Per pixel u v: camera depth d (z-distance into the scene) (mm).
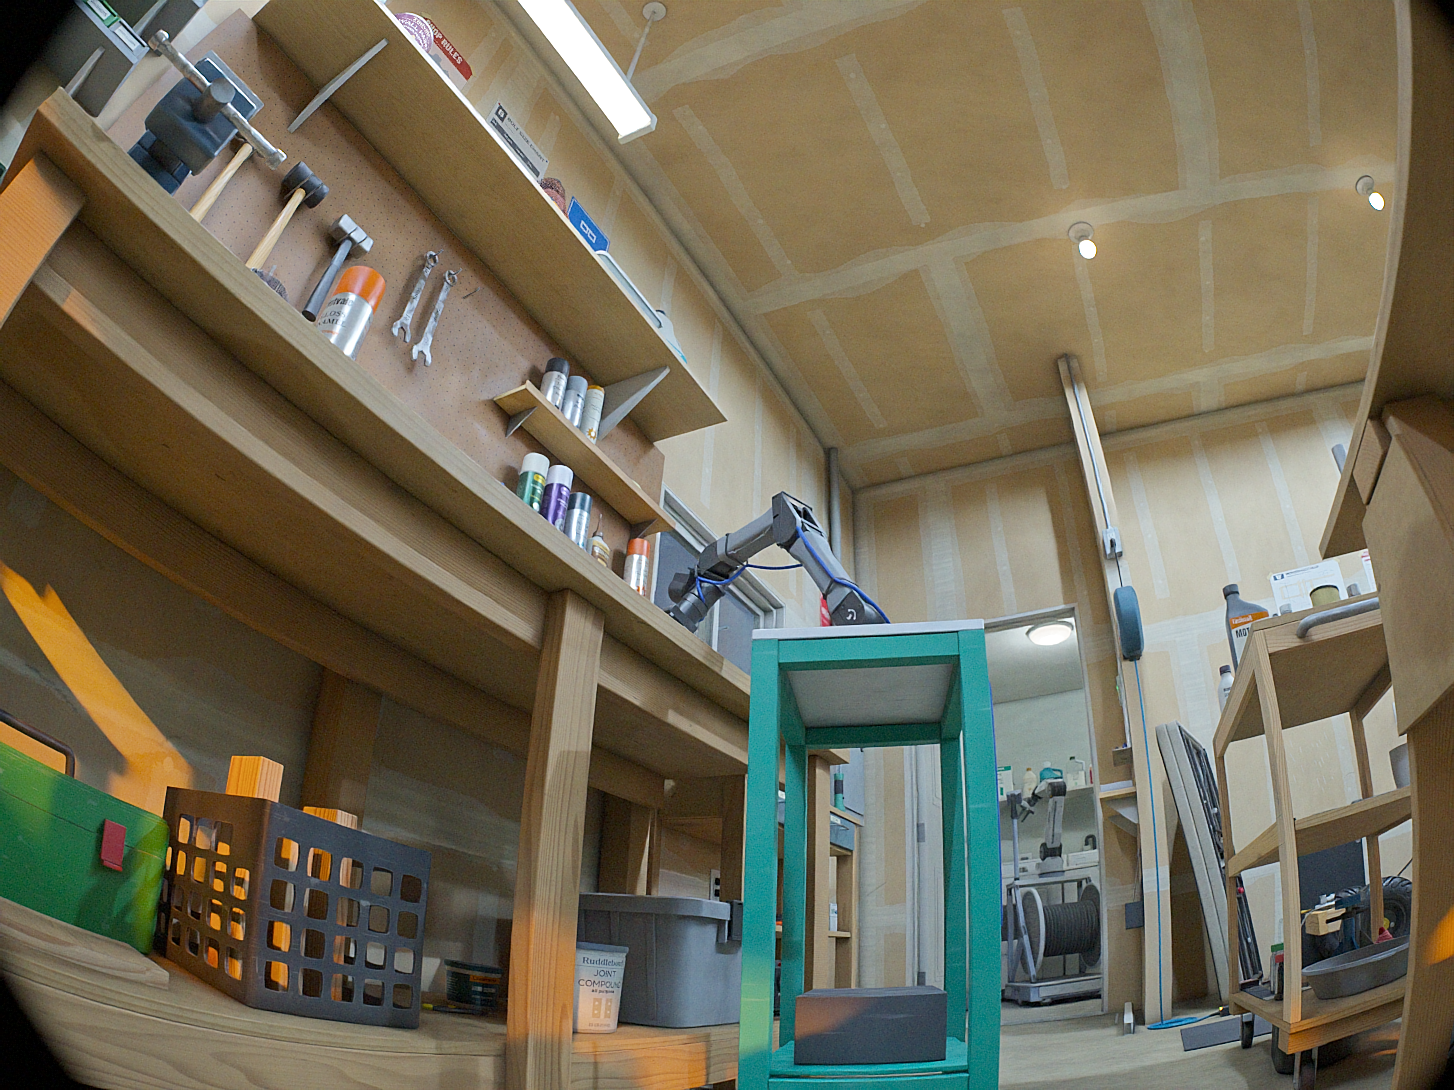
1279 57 2025
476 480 909
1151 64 2223
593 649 1128
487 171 1705
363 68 1395
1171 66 2208
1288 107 2212
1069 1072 1564
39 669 761
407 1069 658
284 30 1251
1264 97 2208
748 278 3362
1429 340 423
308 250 1380
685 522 2856
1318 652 1231
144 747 918
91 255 500
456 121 1566
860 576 4476
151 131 484
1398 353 443
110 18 715
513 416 1952
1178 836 3059
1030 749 6008
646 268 2860
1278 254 2891
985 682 1033
